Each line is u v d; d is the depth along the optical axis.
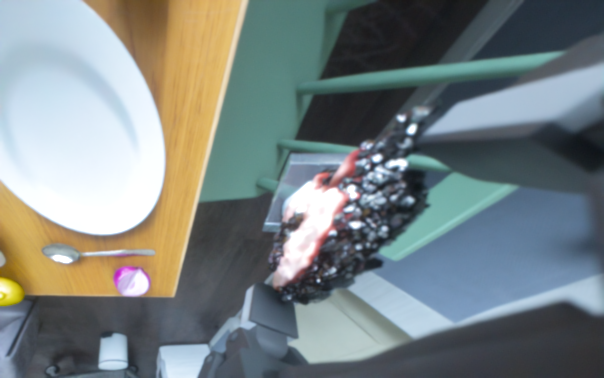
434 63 0.543
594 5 0.365
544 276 0.423
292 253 0.058
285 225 0.060
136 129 0.181
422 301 0.604
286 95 0.328
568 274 0.399
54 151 0.192
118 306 1.445
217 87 0.171
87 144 0.190
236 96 0.322
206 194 0.459
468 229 0.515
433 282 0.580
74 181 0.217
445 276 0.557
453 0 0.457
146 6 0.134
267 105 0.336
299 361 0.059
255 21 0.262
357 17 0.463
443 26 0.489
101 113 0.173
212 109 0.183
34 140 0.183
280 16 0.261
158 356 2.502
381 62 0.530
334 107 0.600
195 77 0.164
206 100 0.177
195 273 1.216
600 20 0.361
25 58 0.142
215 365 0.074
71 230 0.274
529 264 0.438
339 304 0.920
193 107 0.180
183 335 2.093
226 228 0.947
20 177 0.203
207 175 0.423
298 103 0.339
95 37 0.135
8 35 0.131
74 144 0.189
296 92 0.326
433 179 0.569
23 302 0.888
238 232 0.977
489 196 0.213
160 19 0.139
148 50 0.150
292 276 0.061
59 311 1.412
